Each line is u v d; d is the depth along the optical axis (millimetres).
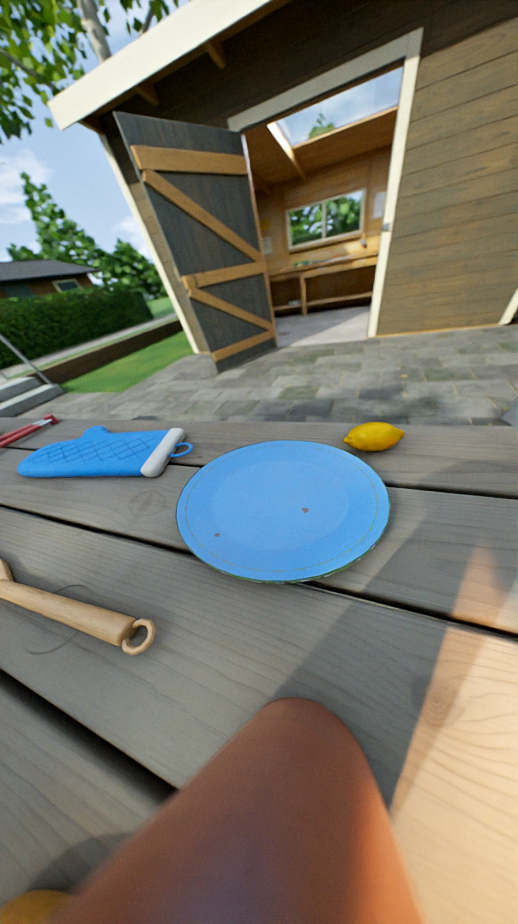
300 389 2091
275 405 1932
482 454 288
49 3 2255
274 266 4730
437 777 123
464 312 2461
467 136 1676
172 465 380
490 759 124
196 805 51
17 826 133
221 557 217
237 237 2235
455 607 176
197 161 1782
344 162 3459
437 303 2461
